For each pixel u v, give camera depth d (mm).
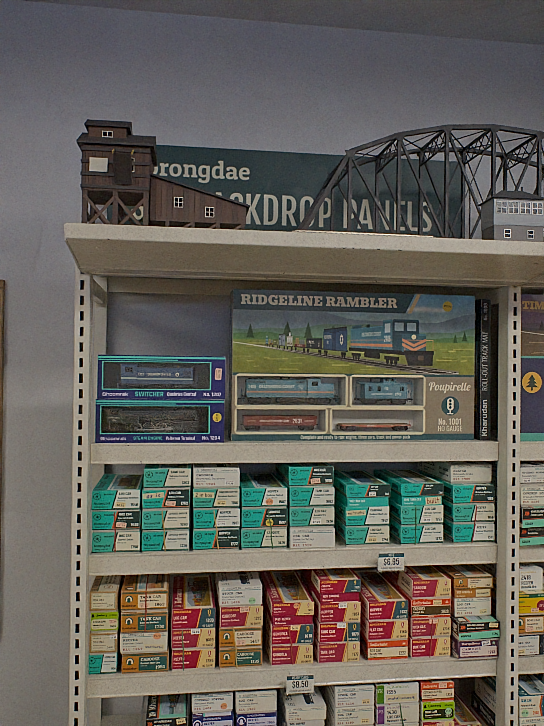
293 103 1555
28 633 1461
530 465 1341
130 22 1504
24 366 1465
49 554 1469
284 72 1552
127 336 1497
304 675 1243
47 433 1471
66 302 1479
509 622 1289
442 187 1522
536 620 1326
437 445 1310
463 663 1314
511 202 1116
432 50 1603
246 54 1540
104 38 1495
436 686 1310
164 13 1514
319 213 1481
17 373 1463
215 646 1356
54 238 1476
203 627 1247
